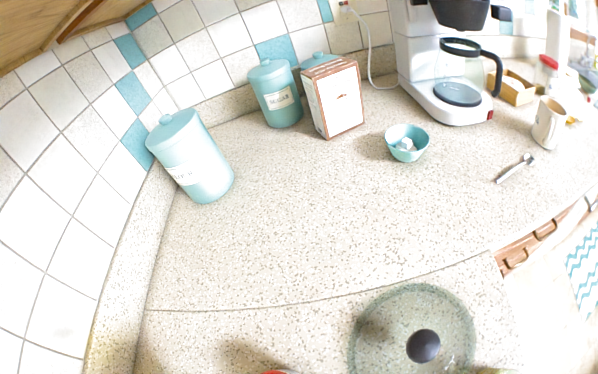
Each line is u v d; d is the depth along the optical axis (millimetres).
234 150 626
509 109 330
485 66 465
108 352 268
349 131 501
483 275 202
